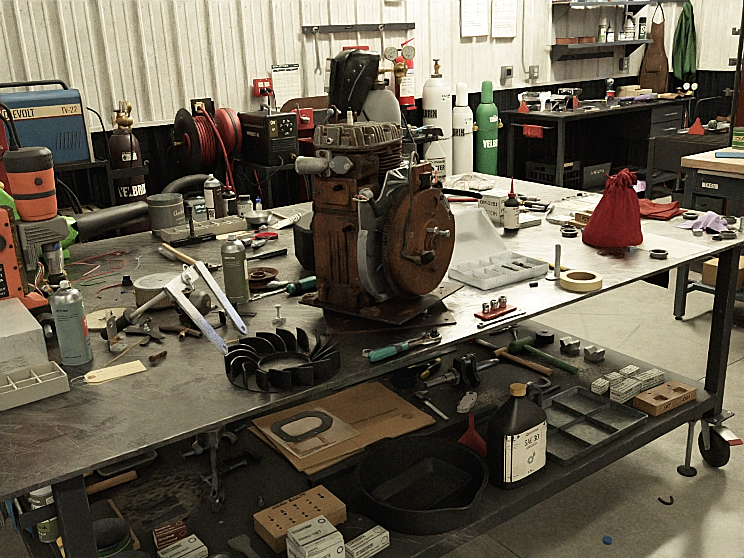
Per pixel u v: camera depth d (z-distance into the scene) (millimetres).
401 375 2886
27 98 3829
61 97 3916
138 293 1959
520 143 6641
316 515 1994
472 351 3094
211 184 2799
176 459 2385
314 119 4829
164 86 4671
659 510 2503
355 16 5349
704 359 3605
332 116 1778
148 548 1970
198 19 4695
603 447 2349
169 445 2470
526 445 2132
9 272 1824
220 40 4813
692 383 2746
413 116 5871
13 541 2486
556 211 2816
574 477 2248
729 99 7570
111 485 2238
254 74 5005
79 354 1626
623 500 2564
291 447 2391
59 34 4251
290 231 2690
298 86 5196
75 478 1321
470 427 2327
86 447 1297
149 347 1713
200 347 1701
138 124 4611
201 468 2329
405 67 3415
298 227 2236
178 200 2686
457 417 2520
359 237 1663
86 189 4529
